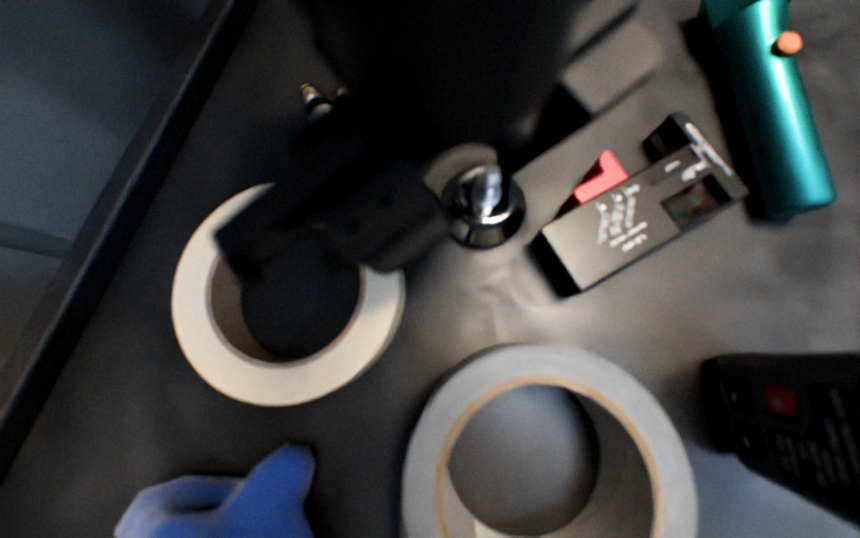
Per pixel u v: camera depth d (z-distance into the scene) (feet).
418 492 0.402
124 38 0.670
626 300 0.585
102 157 0.699
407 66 0.172
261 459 0.552
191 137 0.670
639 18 0.695
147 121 0.623
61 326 0.566
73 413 0.574
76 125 0.641
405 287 0.598
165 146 0.637
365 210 0.296
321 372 0.498
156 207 0.643
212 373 0.502
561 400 0.557
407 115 0.219
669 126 0.572
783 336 0.567
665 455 0.402
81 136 0.654
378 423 0.558
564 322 0.581
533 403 0.557
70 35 0.593
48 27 0.564
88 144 0.669
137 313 0.604
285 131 0.667
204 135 0.670
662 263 0.596
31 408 0.563
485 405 0.558
